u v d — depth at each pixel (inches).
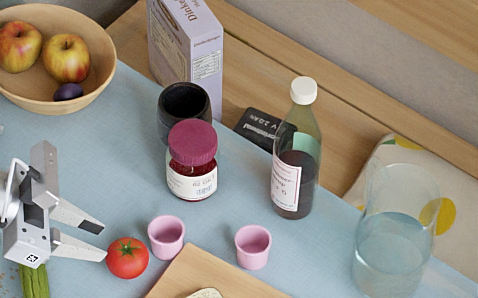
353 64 87.68
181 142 63.39
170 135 63.66
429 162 78.86
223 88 86.30
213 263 63.04
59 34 69.77
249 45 89.21
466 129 84.09
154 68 85.55
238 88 86.33
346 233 65.13
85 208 65.76
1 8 75.01
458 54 75.96
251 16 91.93
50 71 69.59
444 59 80.85
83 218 61.27
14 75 71.16
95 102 70.40
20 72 70.83
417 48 81.93
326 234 65.07
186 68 78.77
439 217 76.50
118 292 62.54
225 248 64.38
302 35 89.37
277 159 61.89
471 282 63.34
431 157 79.44
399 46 83.03
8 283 62.68
